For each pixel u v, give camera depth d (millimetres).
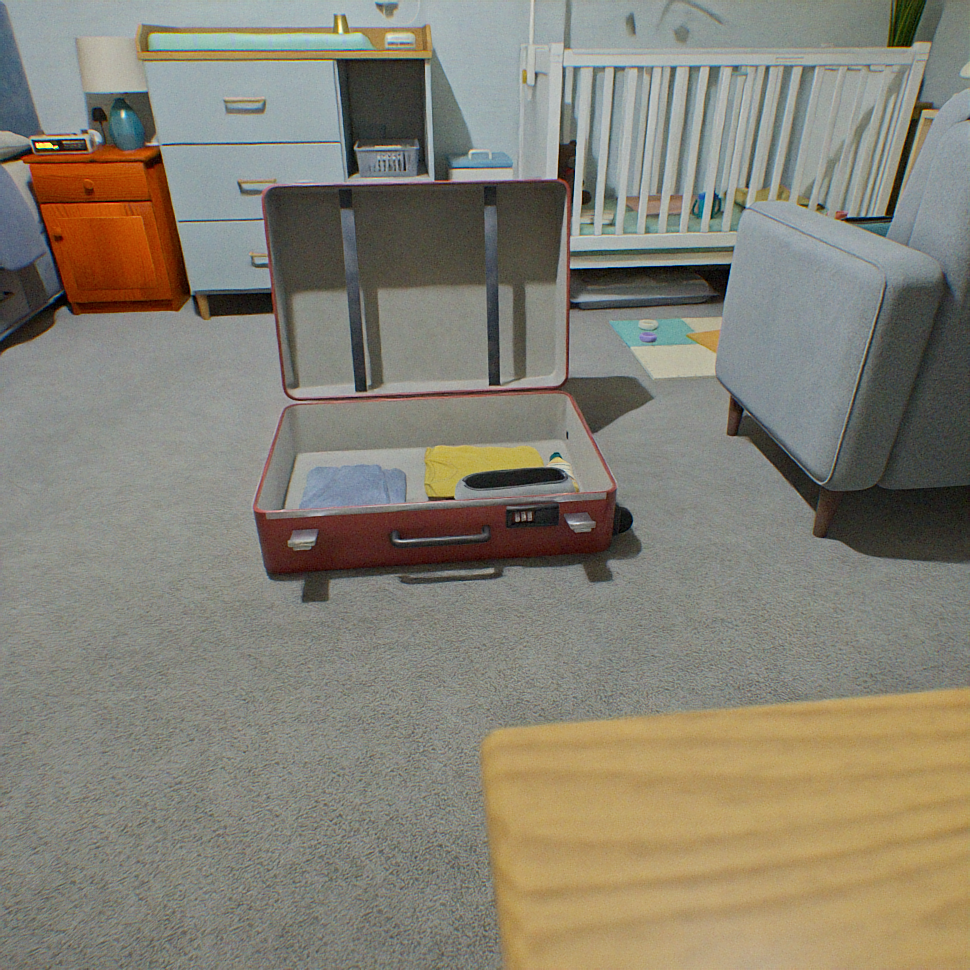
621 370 2373
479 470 1716
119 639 1296
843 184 2903
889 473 1438
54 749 1093
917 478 1436
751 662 1243
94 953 845
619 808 160
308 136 2505
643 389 2240
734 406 1918
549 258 1873
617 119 3075
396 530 1424
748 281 1686
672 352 2484
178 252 2964
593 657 1254
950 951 135
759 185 3228
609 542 1509
